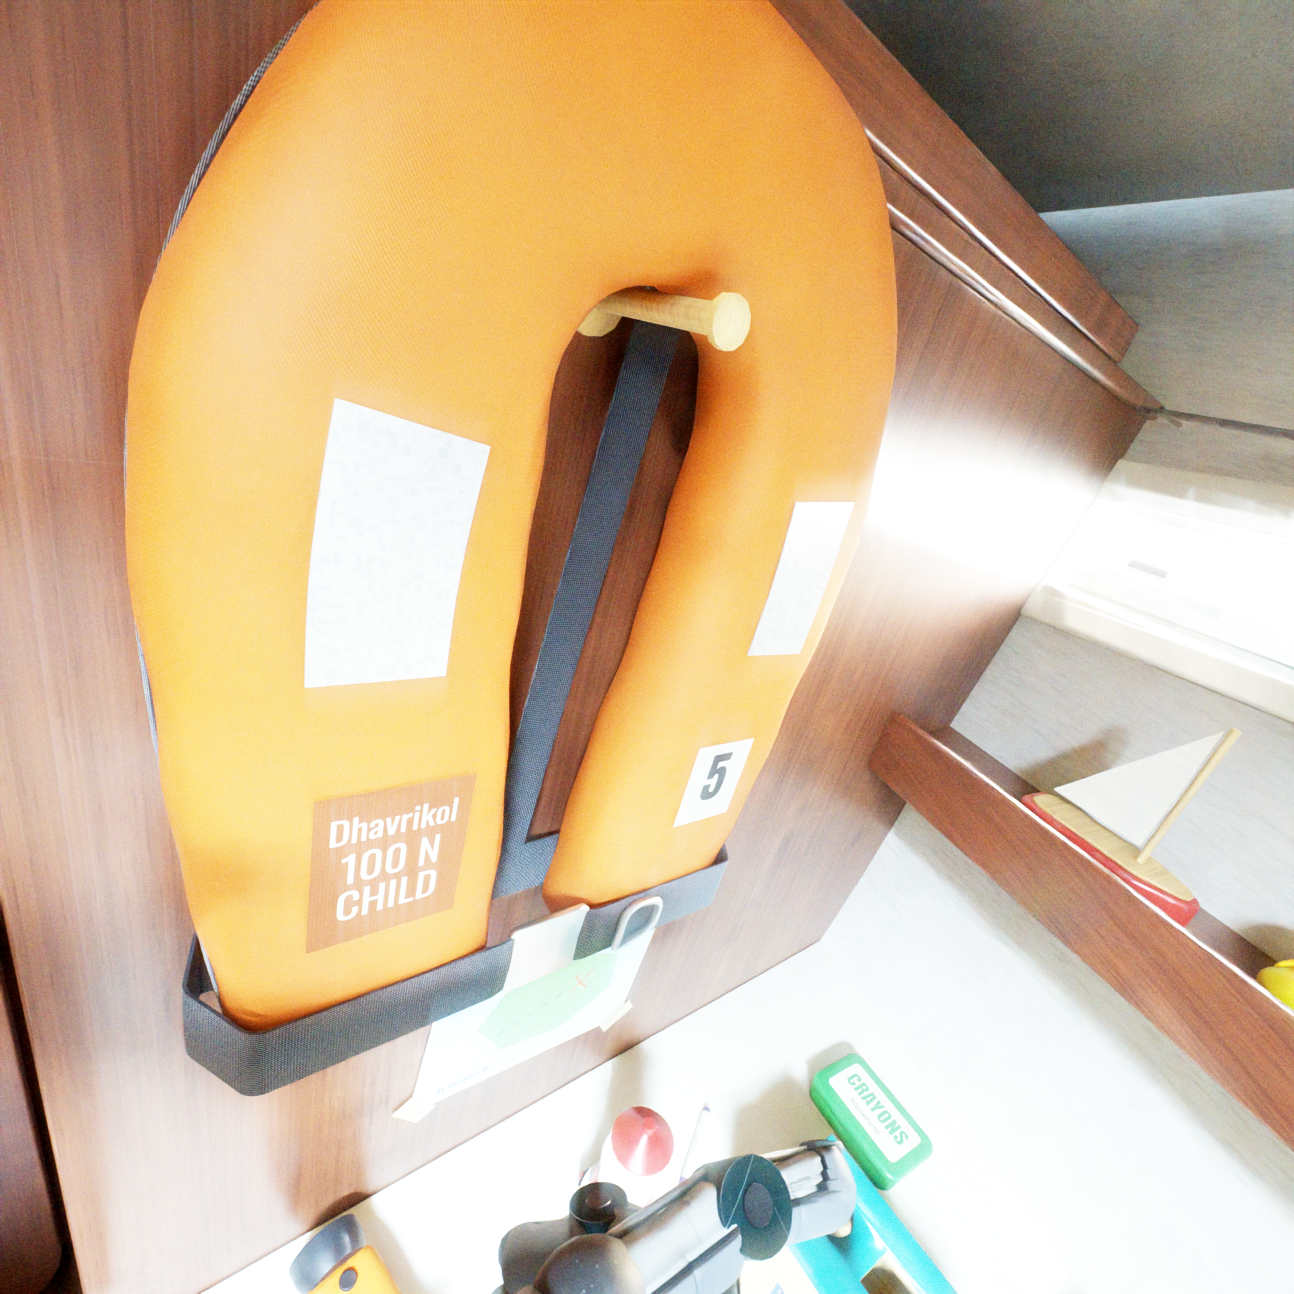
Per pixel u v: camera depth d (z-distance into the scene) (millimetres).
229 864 226
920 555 577
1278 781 583
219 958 250
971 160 370
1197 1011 458
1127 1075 636
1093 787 606
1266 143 624
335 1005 282
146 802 274
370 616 206
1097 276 835
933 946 821
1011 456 591
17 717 232
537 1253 144
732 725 371
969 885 798
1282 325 667
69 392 200
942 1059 779
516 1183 572
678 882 417
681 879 418
